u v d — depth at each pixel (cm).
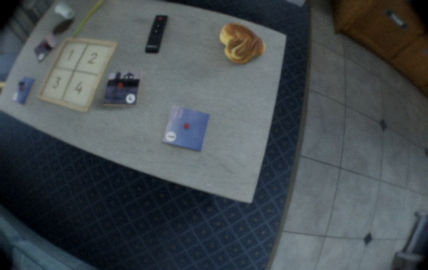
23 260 46.2
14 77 58.1
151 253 94.2
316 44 128.6
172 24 68.4
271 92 67.0
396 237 108.9
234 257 98.0
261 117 64.9
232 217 102.0
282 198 106.2
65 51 62.0
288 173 109.0
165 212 99.1
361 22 107.2
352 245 104.8
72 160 98.0
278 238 101.7
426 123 134.6
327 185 110.2
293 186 107.7
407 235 110.2
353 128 119.3
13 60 103.2
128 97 60.9
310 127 115.4
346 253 103.4
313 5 138.1
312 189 108.8
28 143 95.5
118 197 97.8
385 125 123.9
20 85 57.0
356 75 128.4
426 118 136.0
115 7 68.1
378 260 104.1
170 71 64.7
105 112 60.2
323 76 123.6
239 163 61.6
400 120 127.9
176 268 93.9
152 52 64.4
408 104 133.5
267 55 69.6
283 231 103.0
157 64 64.8
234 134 63.0
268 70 68.4
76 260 73.0
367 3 89.1
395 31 95.4
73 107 58.0
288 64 121.9
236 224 101.5
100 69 62.0
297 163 110.3
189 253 96.3
